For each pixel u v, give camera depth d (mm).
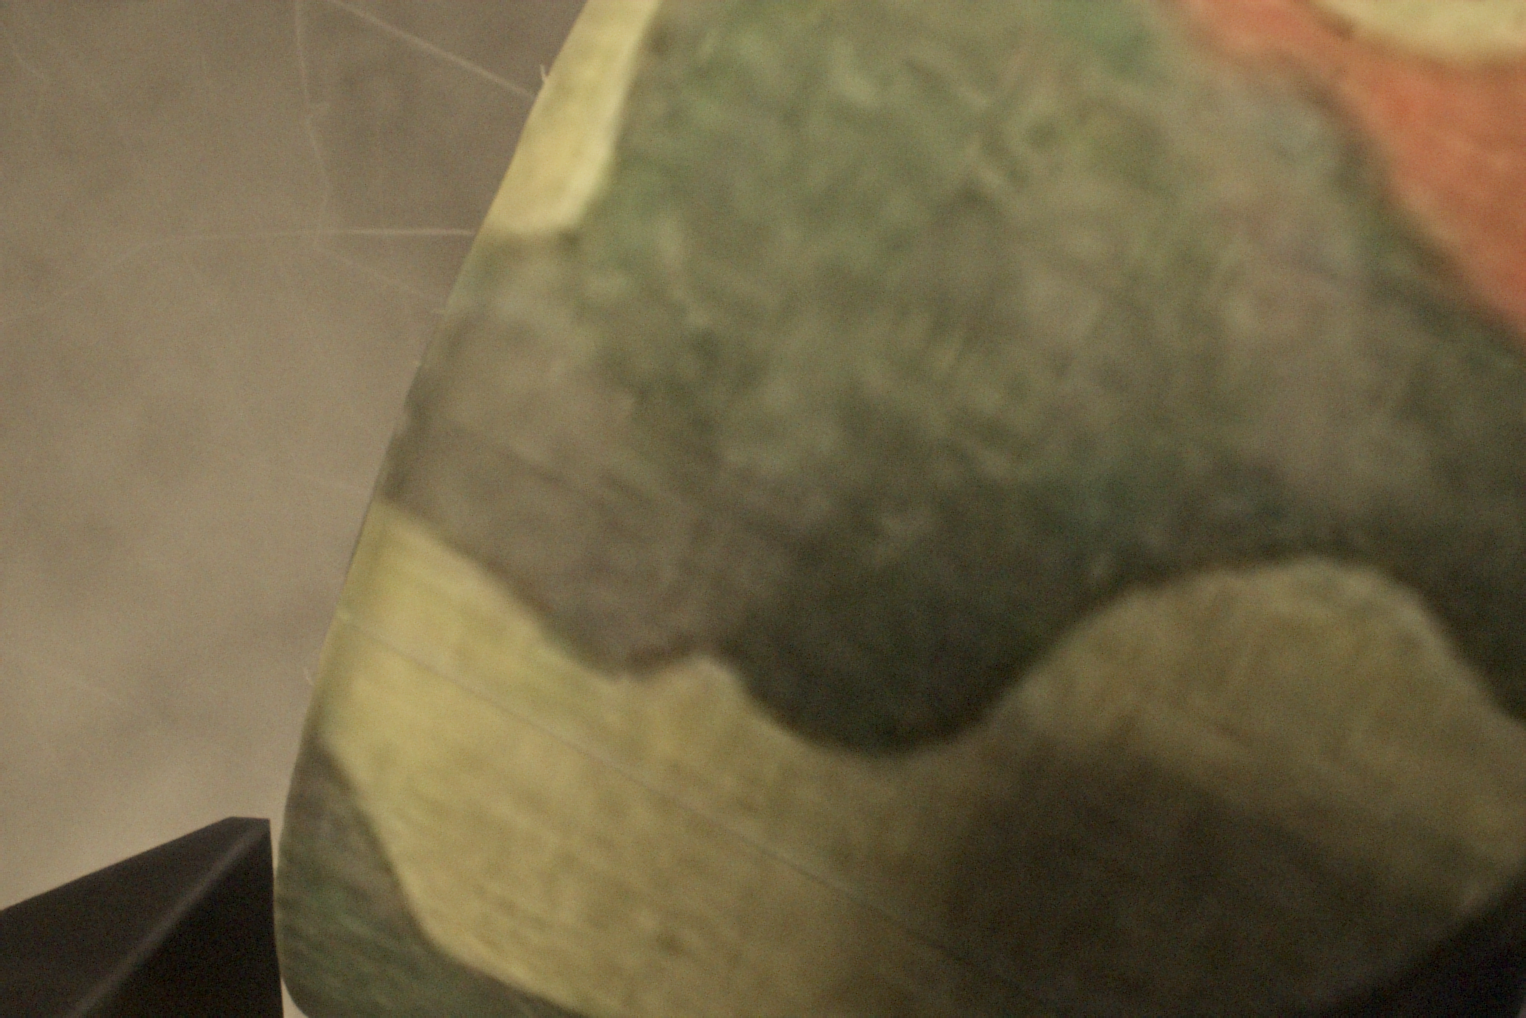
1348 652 106
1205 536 107
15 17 309
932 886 112
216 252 306
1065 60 108
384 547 115
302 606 299
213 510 300
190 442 301
